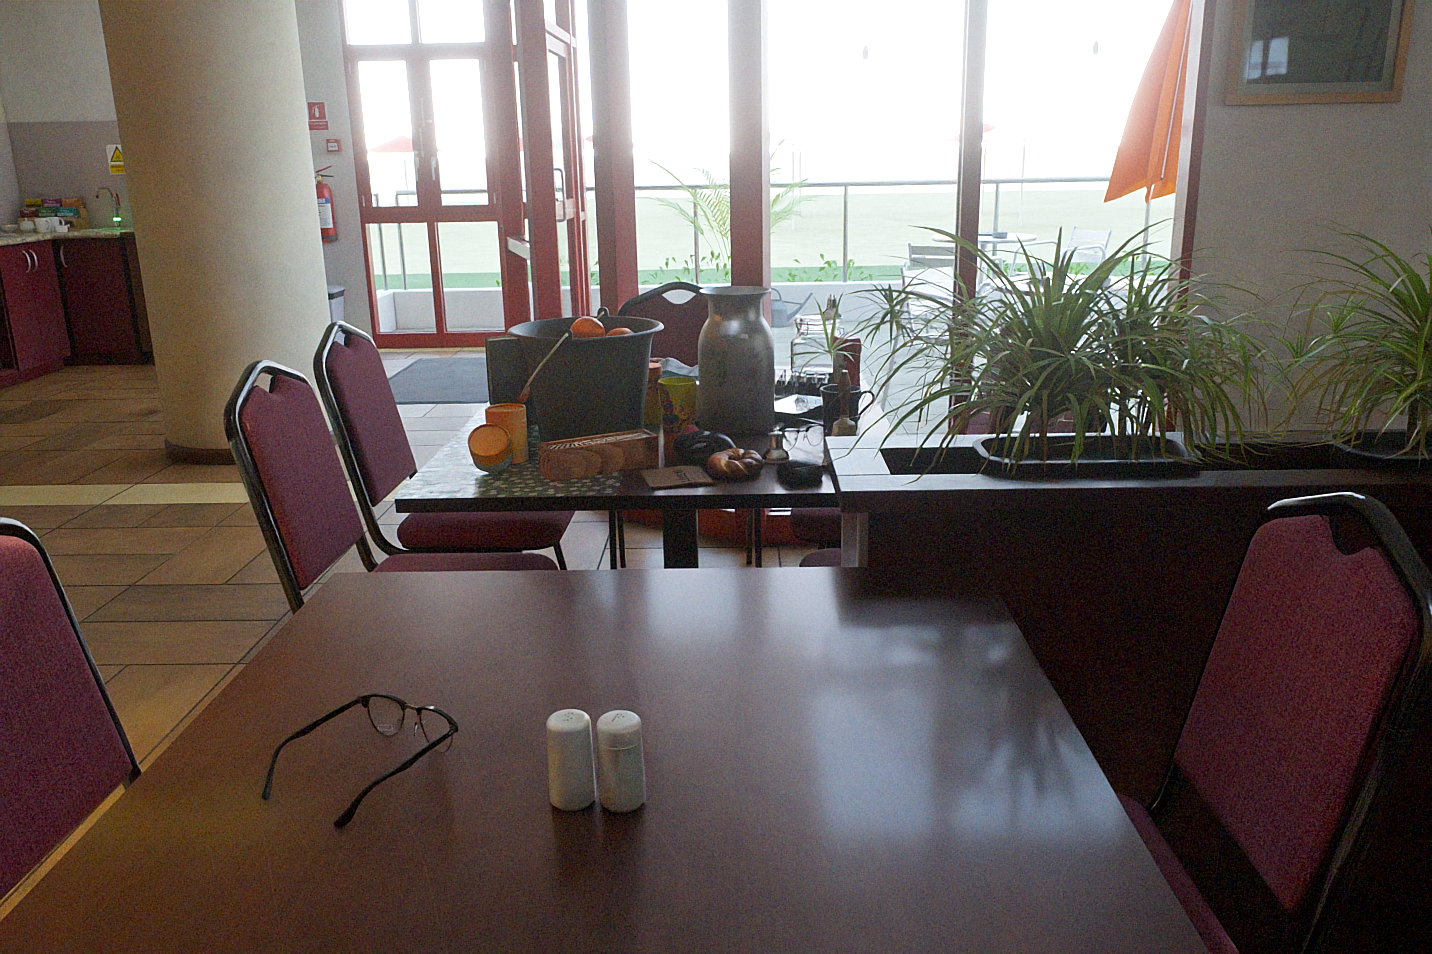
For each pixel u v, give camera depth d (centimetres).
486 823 103.8
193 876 97.0
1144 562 170.1
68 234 753.0
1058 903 91.3
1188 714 154.4
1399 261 171.6
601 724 103.6
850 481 169.6
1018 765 111.7
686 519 264.3
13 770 137.5
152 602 359.9
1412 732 115.5
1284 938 191.3
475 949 87.3
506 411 221.0
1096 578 170.9
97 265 760.4
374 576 165.7
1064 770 110.6
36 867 225.5
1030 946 86.4
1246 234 368.3
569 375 227.9
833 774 110.8
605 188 401.2
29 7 769.8
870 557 170.7
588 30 390.9
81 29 773.1
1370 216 365.9
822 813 104.3
